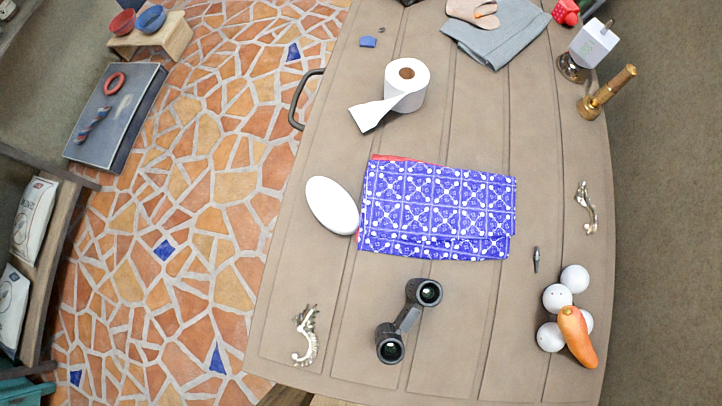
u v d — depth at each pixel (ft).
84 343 2.643
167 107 3.673
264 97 3.659
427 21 1.673
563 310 0.935
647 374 1.091
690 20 1.074
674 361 0.954
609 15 1.907
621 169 1.744
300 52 3.892
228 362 2.694
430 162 1.380
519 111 1.471
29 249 2.344
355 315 1.177
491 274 1.220
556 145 1.411
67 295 2.826
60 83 2.983
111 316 2.784
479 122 1.447
